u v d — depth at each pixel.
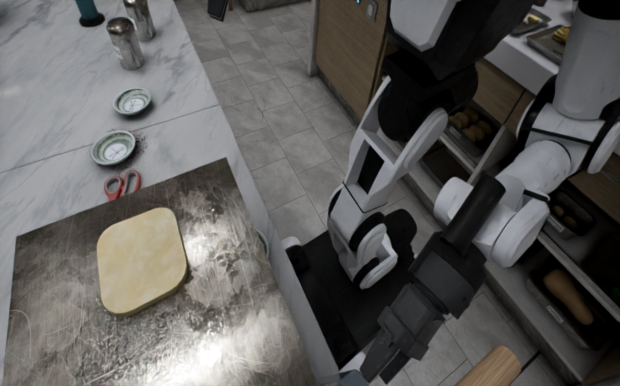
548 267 1.456
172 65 0.917
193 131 0.757
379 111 0.748
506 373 0.296
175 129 0.757
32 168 0.660
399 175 0.750
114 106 0.757
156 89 0.845
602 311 1.323
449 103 0.732
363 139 0.791
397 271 1.364
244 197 0.650
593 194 0.968
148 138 0.734
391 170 0.732
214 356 0.361
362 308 1.258
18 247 0.424
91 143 0.713
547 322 1.305
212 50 2.655
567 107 0.483
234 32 2.860
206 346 0.367
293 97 2.338
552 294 1.353
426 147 0.721
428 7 0.508
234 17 3.033
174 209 0.476
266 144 2.024
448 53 0.531
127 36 0.831
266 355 0.365
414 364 1.307
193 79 0.882
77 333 0.366
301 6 3.273
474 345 1.367
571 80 0.458
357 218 0.867
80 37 0.975
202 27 2.877
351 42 1.908
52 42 0.949
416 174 1.758
